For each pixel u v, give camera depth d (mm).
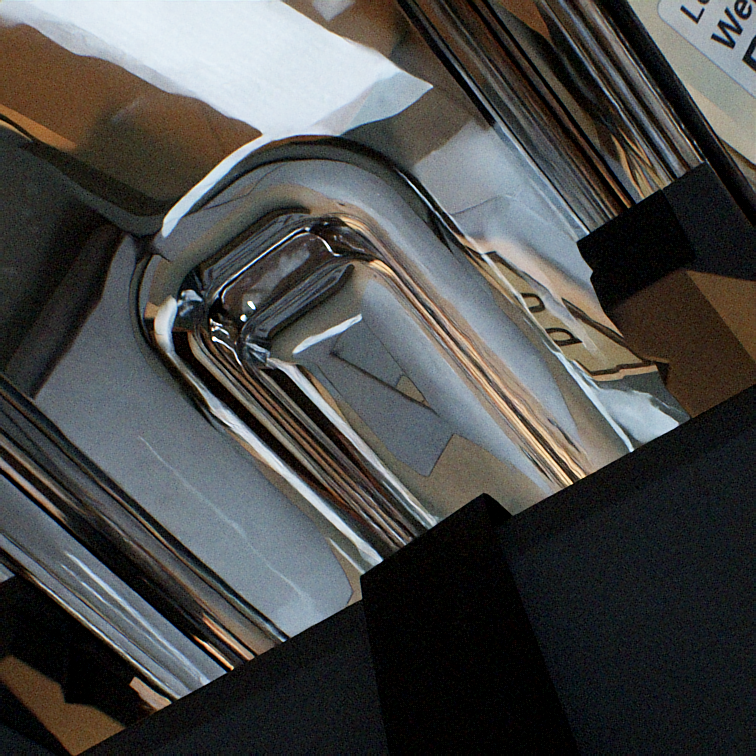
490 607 93
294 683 103
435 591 99
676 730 82
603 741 84
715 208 131
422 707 89
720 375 137
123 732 112
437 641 94
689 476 95
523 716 82
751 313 126
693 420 100
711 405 139
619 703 85
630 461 100
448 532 105
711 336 133
